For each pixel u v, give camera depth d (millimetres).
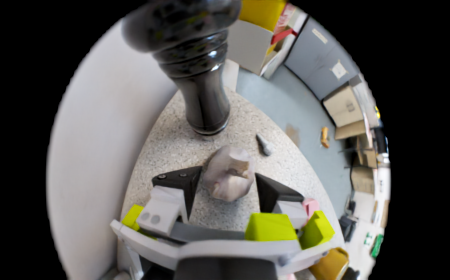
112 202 135
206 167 140
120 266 176
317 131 922
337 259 73
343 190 936
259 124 131
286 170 134
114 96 57
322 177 965
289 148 131
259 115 130
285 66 859
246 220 142
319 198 133
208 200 143
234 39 76
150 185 146
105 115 59
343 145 873
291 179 134
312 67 498
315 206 118
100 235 110
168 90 132
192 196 88
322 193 132
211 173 103
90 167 65
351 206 777
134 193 149
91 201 79
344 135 651
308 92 872
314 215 54
